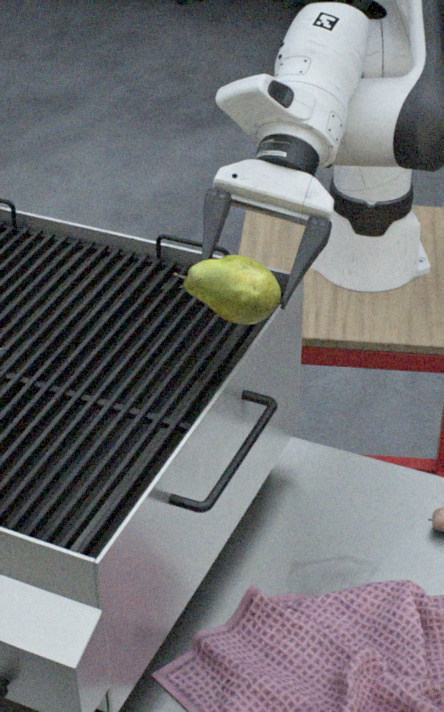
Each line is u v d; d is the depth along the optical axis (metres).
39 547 1.034
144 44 4.281
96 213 3.369
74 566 1.029
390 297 1.864
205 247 1.225
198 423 1.154
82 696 1.049
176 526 1.164
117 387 1.278
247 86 1.224
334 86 1.272
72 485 1.115
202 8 4.551
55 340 1.281
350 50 1.291
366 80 1.350
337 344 1.788
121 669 1.120
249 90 1.223
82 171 3.555
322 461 1.477
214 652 1.224
